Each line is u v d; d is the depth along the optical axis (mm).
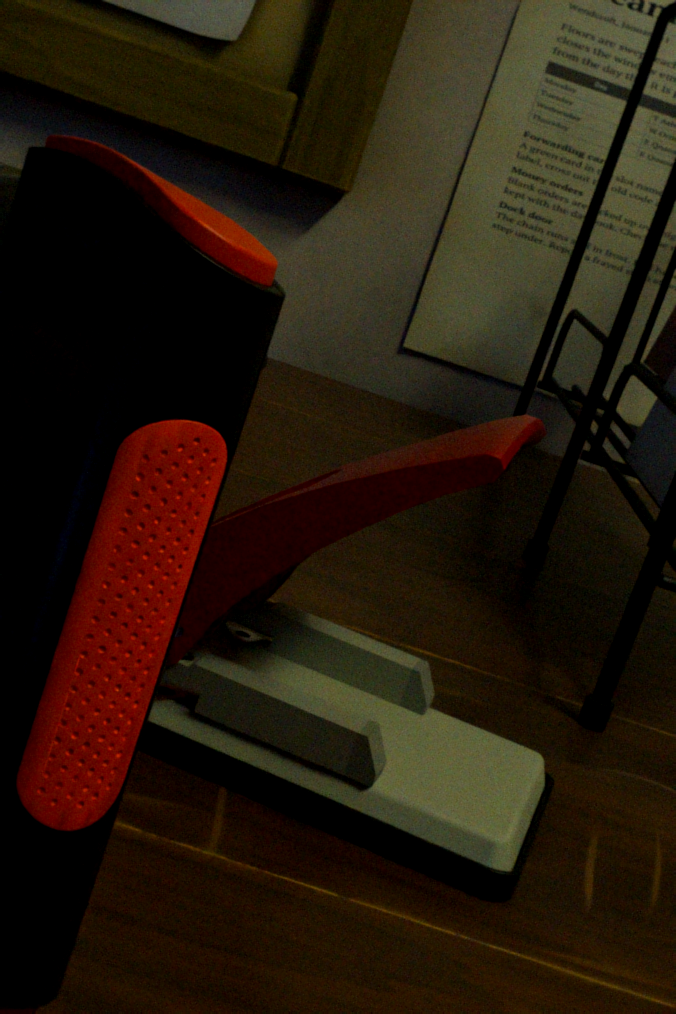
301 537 479
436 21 1301
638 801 606
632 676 769
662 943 493
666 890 534
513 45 1300
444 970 431
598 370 905
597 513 1148
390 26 1264
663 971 475
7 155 1336
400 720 553
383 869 477
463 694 659
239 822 476
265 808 491
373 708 556
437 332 1350
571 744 644
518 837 503
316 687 557
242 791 494
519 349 1352
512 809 509
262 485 891
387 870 478
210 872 440
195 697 511
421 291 1348
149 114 1288
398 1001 408
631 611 660
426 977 424
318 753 491
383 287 1349
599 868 532
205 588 489
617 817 583
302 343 1361
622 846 558
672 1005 456
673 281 1335
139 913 407
